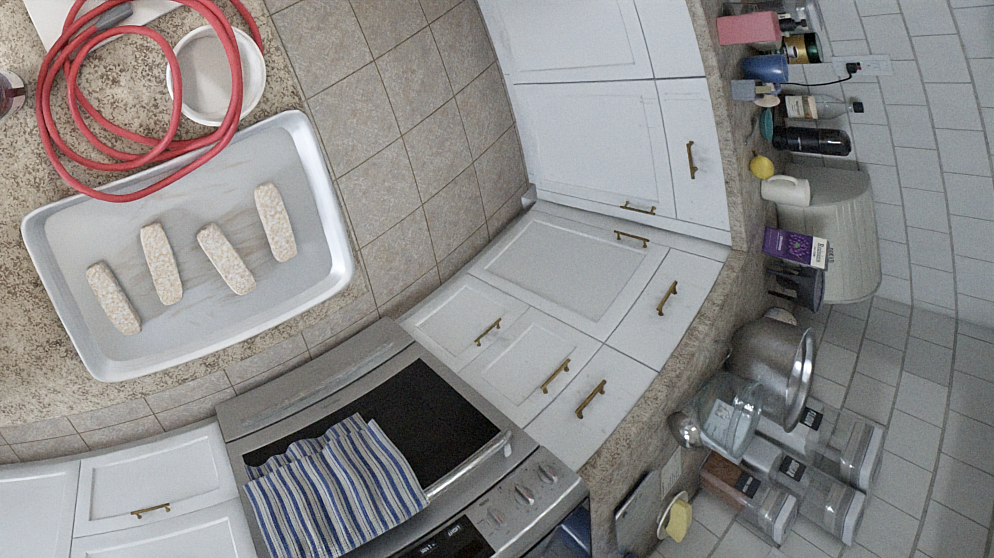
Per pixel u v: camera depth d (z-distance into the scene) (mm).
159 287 314
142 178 338
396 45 1281
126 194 334
